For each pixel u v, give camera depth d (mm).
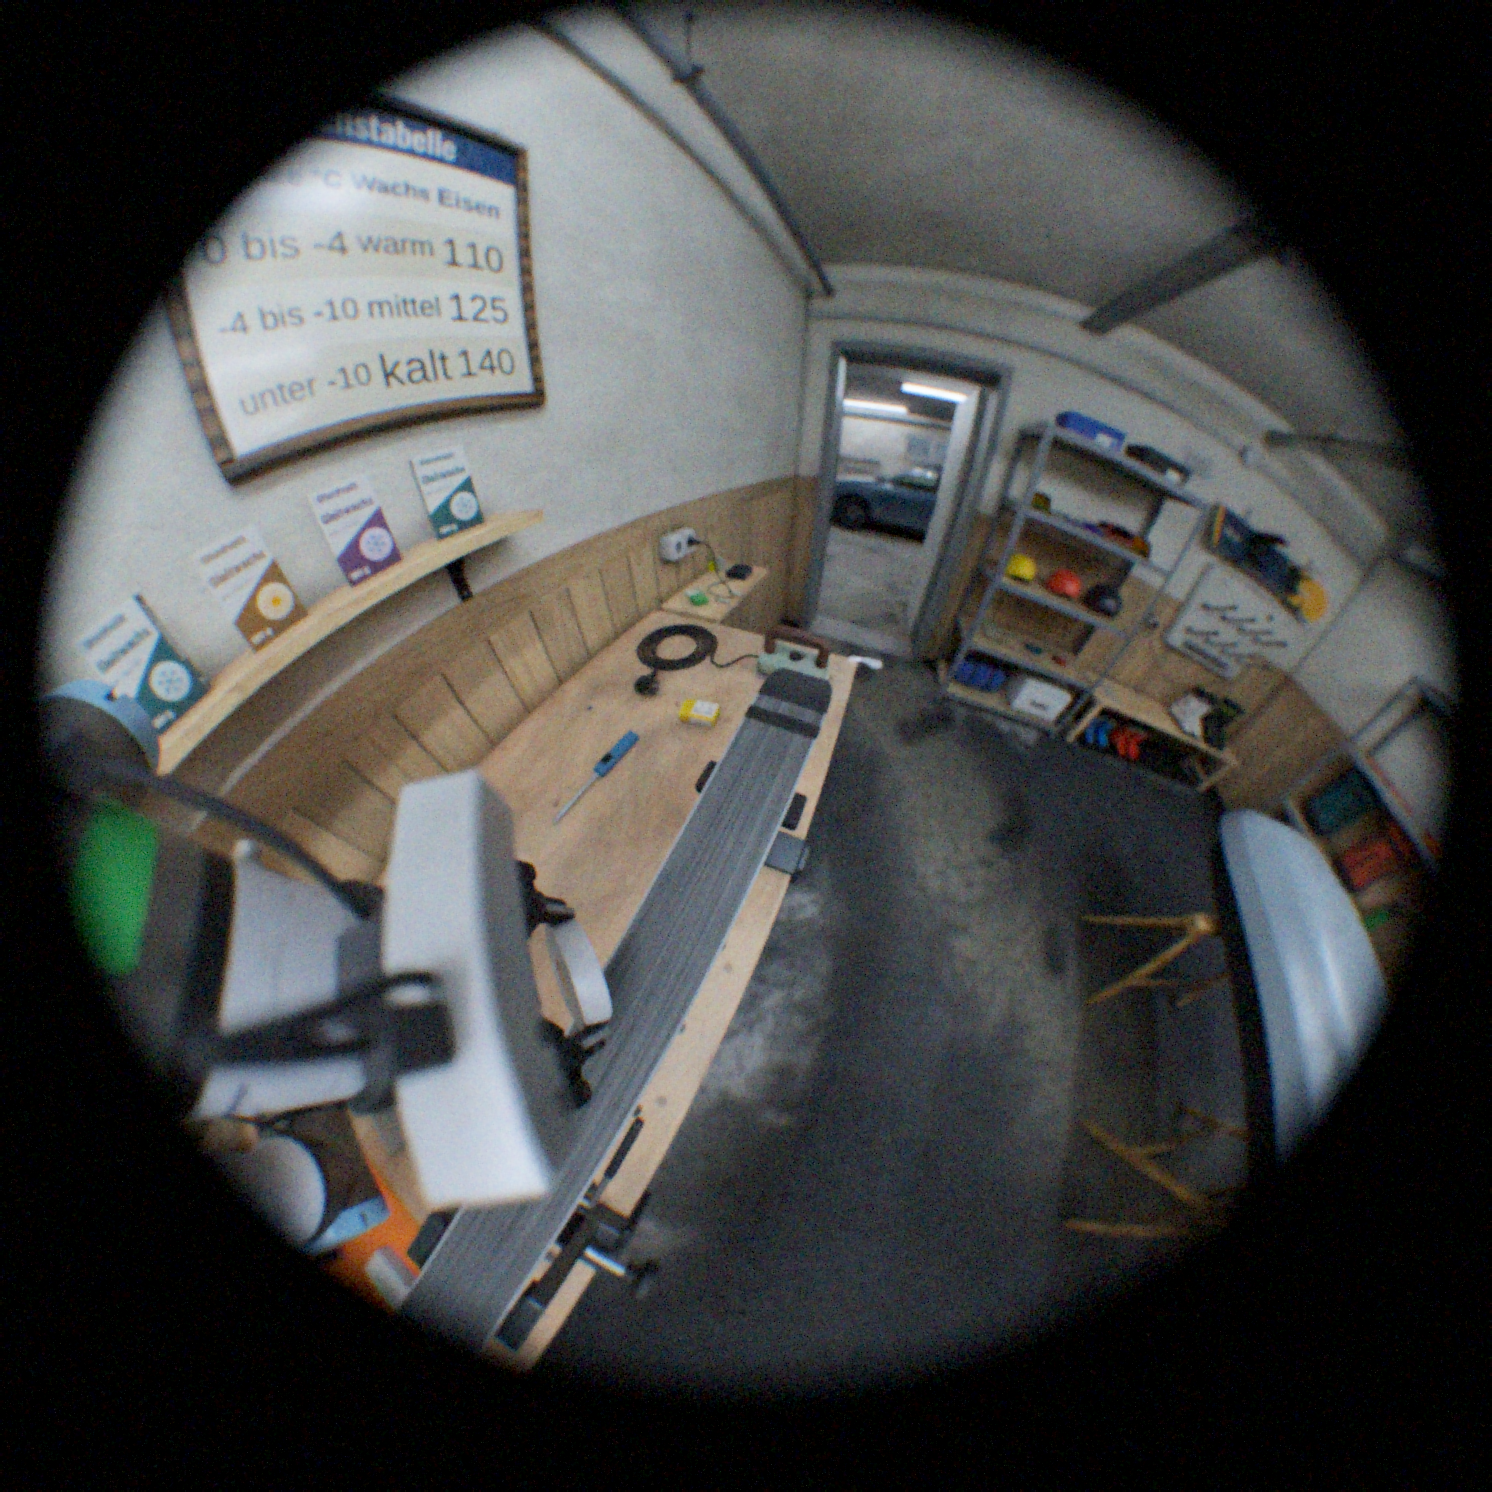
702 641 838
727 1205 320
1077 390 795
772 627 686
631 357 503
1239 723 1029
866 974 910
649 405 625
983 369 970
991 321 785
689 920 242
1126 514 1017
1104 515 1099
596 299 350
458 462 280
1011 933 938
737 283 623
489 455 366
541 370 346
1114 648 1478
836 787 1528
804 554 2165
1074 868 1090
